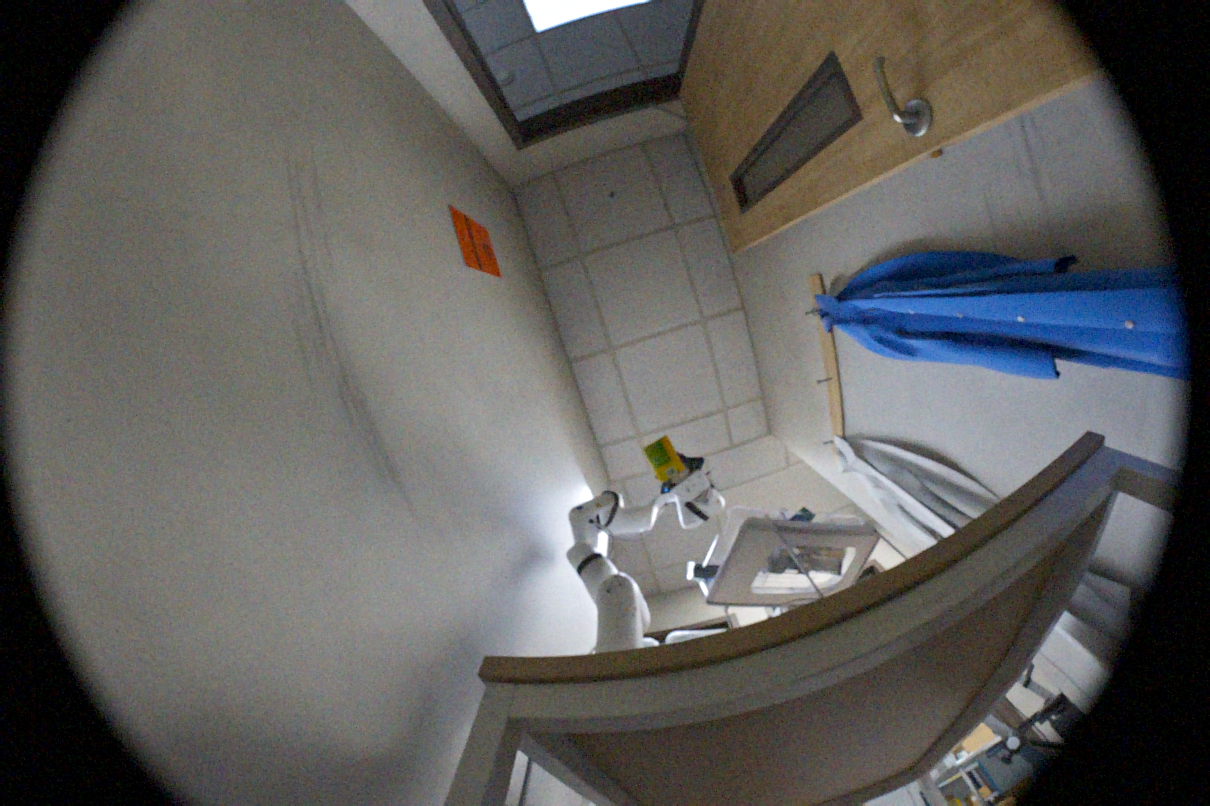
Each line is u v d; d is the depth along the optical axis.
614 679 0.220
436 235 0.695
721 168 1.113
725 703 0.170
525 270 1.525
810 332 1.136
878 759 0.281
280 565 0.191
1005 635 0.193
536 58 1.528
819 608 0.207
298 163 0.298
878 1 0.229
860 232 0.687
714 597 0.486
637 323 1.840
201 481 0.148
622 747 0.258
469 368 0.704
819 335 1.055
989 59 0.141
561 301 1.848
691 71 0.965
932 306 0.450
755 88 0.673
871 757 0.276
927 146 0.302
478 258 0.932
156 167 0.117
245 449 0.196
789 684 0.163
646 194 1.680
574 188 1.706
